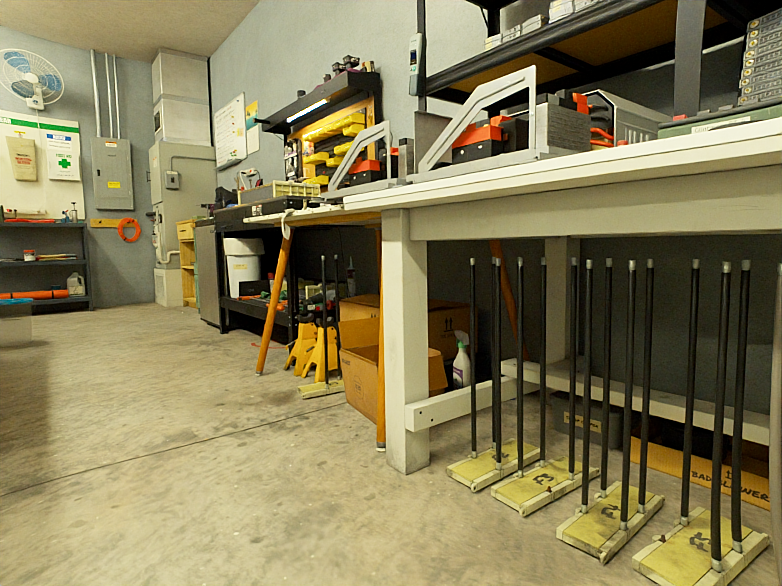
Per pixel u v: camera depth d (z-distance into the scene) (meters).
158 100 4.930
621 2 1.109
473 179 0.864
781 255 1.277
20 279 4.607
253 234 3.504
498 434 1.202
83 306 4.945
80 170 4.841
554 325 1.712
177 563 0.909
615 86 1.608
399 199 1.047
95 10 4.061
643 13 1.196
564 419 1.487
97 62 4.891
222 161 4.932
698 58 0.984
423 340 1.254
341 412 1.717
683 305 1.486
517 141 0.911
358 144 1.229
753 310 1.336
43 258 4.480
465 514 1.063
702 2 0.975
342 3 2.925
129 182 5.061
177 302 4.945
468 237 1.036
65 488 1.207
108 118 4.981
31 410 1.801
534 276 1.925
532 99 0.798
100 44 4.700
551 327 1.722
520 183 0.784
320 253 3.393
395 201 1.060
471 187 0.871
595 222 0.800
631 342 0.908
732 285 1.373
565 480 1.155
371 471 1.271
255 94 4.129
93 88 4.882
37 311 4.703
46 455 1.403
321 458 1.354
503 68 1.573
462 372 1.776
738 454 0.867
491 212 0.979
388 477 1.237
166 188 4.846
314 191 2.749
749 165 0.603
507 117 1.111
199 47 4.819
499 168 0.878
